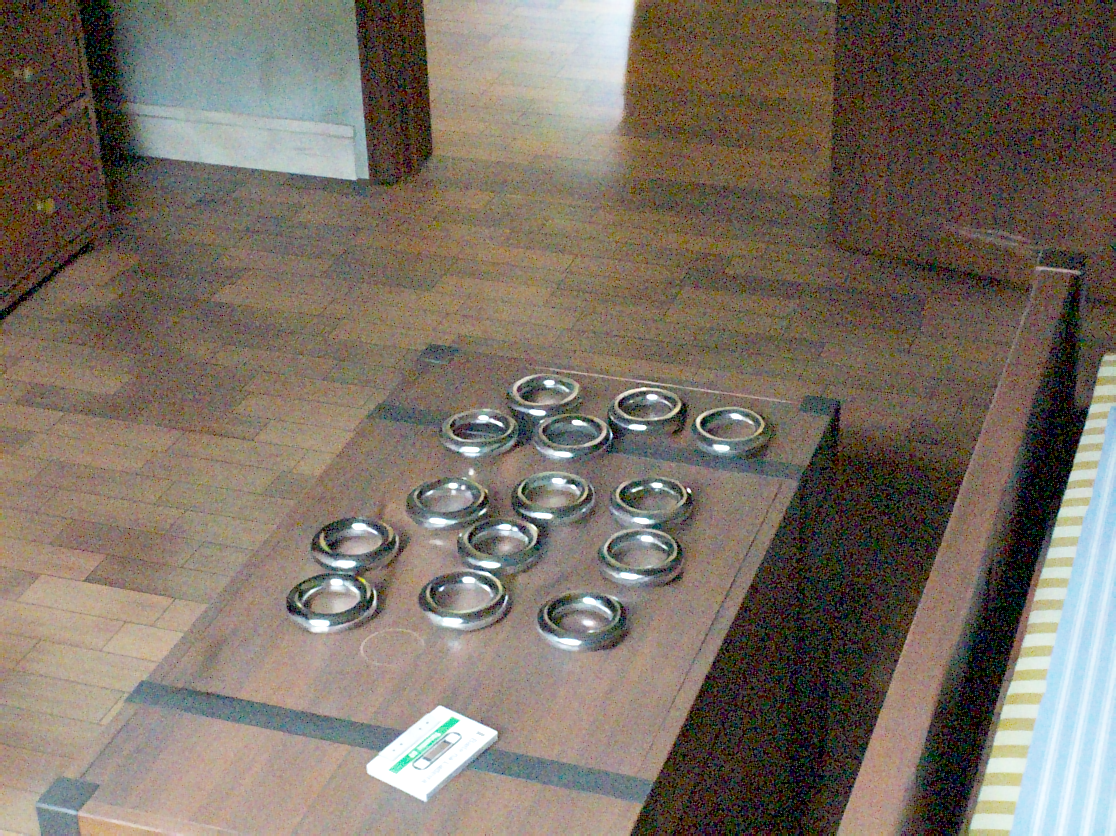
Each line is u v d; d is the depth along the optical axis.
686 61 4.722
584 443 2.334
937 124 3.659
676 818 1.928
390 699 1.949
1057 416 2.573
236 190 4.180
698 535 2.171
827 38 4.819
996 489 2.073
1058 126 3.540
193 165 4.295
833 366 3.480
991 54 3.546
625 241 3.921
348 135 4.168
